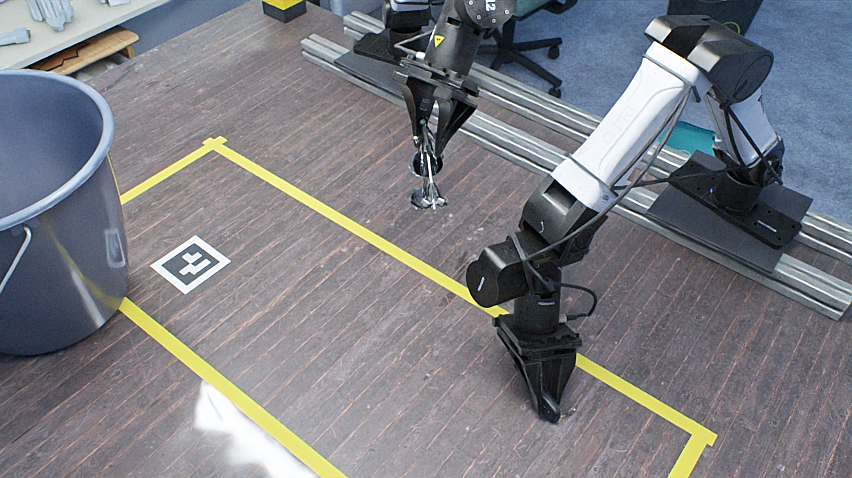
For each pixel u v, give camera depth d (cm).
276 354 92.8
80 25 179.9
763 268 100.0
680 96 73.0
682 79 71.1
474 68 134.8
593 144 76.4
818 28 335.5
